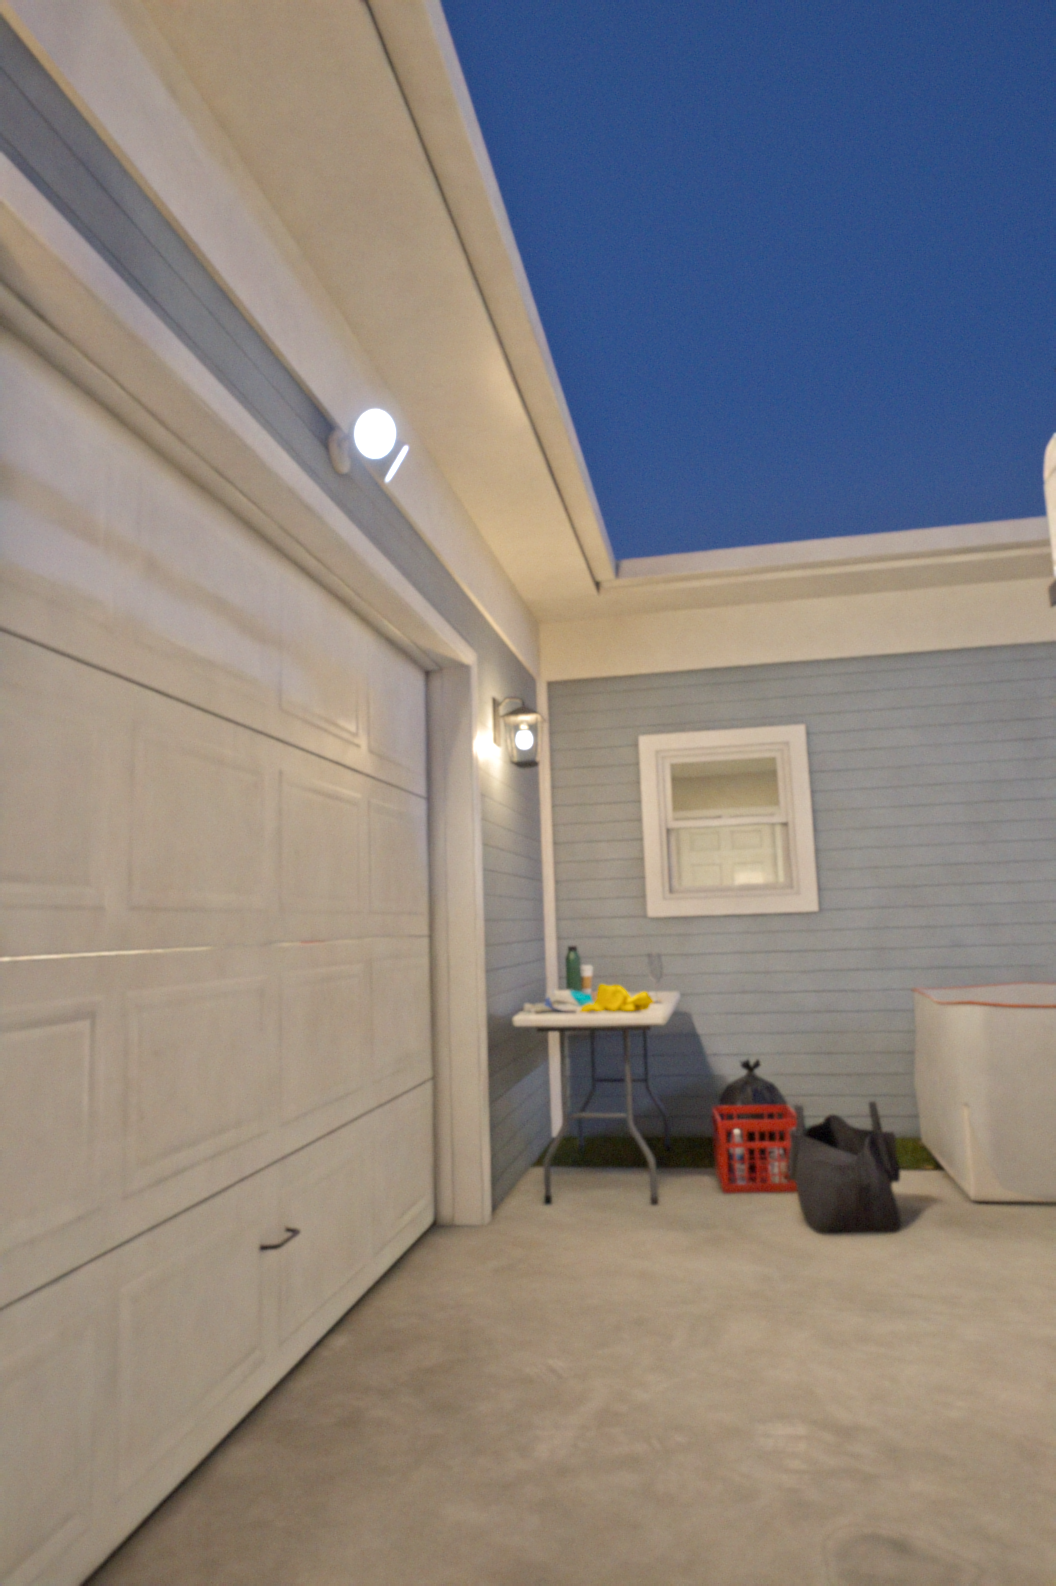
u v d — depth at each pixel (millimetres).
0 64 1426
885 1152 3567
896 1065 4889
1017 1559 1673
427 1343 2630
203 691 2238
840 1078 4928
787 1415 2183
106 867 1845
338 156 2149
